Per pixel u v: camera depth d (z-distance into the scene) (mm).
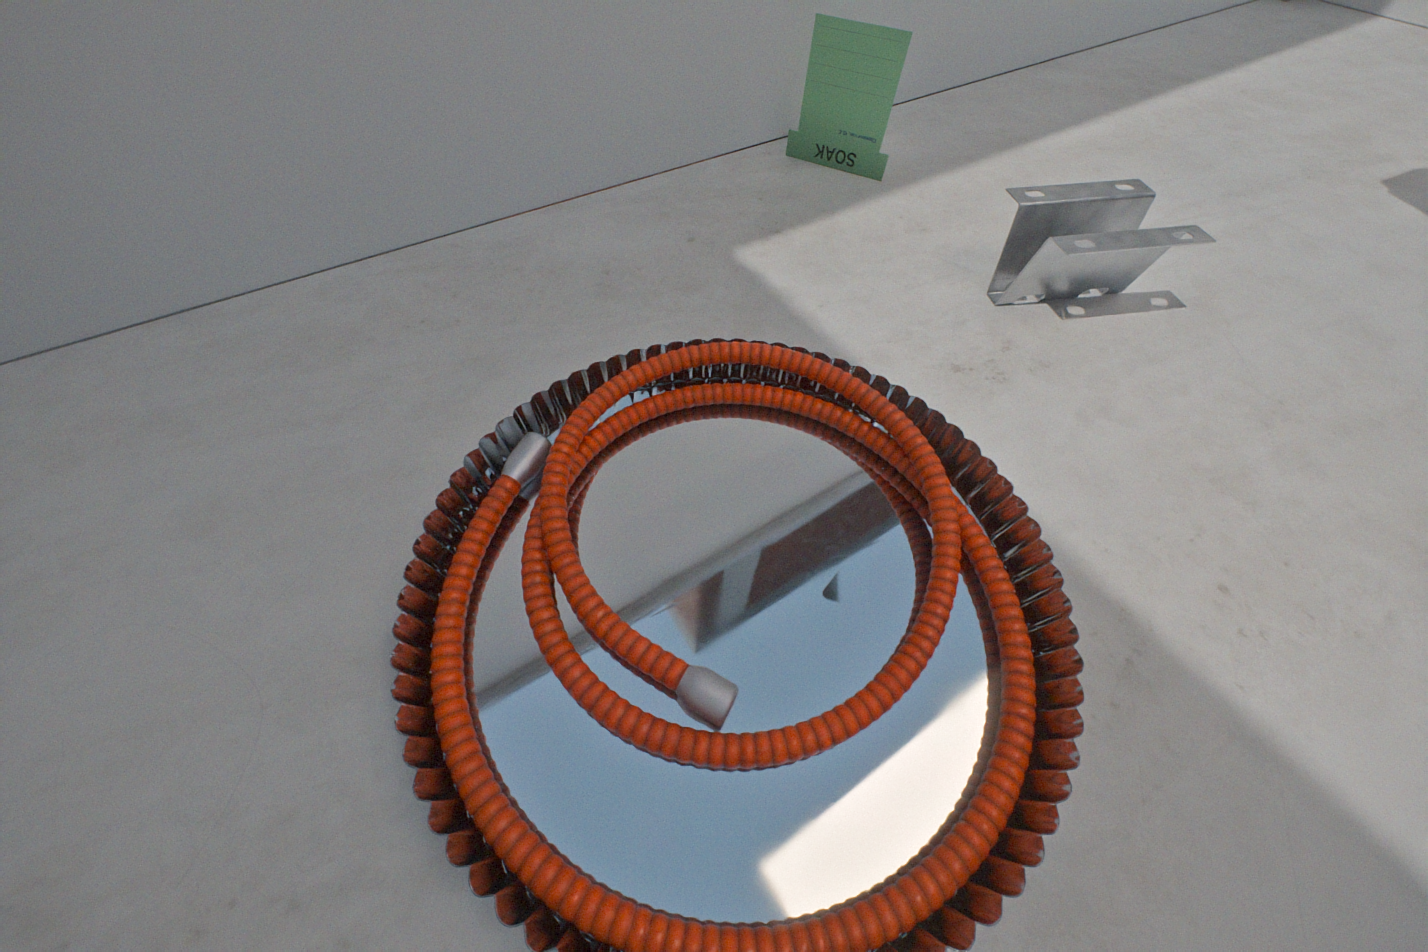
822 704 221
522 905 174
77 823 194
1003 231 430
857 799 202
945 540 247
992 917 165
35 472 280
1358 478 296
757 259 401
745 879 188
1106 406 323
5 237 288
